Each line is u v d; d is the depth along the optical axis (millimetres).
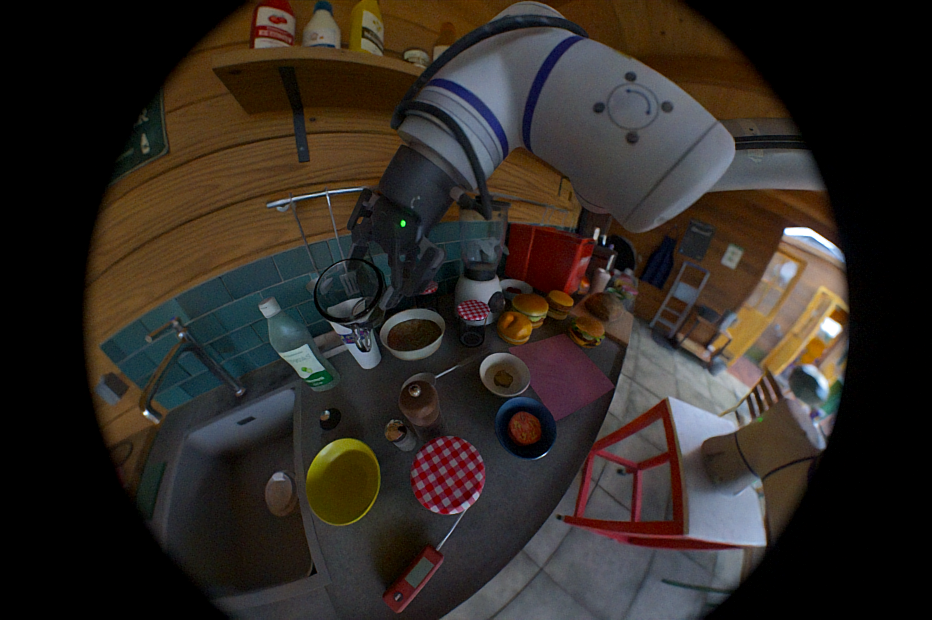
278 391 280
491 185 568
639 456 709
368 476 189
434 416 177
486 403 322
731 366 1077
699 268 1210
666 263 1587
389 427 200
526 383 322
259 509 139
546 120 68
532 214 810
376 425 269
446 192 126
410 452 236
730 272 868
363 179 326
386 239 157
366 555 100
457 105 70
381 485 186
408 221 143
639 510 369
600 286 724
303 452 196
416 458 151
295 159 204
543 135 80
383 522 142
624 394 1149
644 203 63
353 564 85
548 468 212
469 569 101
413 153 97
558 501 167
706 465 154
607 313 506
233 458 194
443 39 130
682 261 1400
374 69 120
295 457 183
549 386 348
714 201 778
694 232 1137
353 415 278
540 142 87
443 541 127
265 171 175
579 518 417
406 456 230
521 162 585
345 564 82
